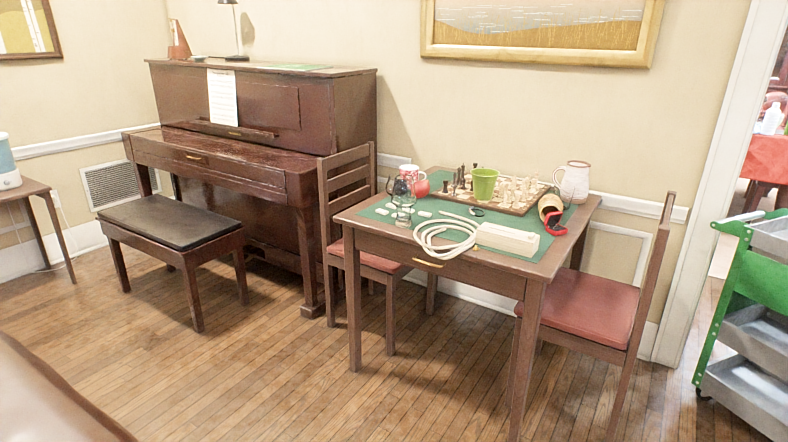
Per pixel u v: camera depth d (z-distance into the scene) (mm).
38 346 2122
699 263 1826
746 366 1929
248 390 1879
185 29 3082
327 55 2510
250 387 1894
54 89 2670
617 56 1740
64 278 2688
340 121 2174
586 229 1948
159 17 3092
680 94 1690
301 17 2521
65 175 2816
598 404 1825
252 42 2785
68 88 2729
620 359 1488
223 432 1685
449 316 2369
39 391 493
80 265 2833
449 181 2088
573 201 1826
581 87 1866
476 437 1674
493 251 1443
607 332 1507
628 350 1467
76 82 2758
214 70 2481
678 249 1867
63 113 2735
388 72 2335
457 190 1927
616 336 1490
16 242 2674
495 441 1658
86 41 2756
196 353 2087
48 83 2639
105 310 2393
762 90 1544
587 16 1766
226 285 2631
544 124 1995
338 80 2098
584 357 2084
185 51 2718
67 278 2688
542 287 1353
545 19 1850
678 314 1935
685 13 1605
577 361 2059
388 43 2281
